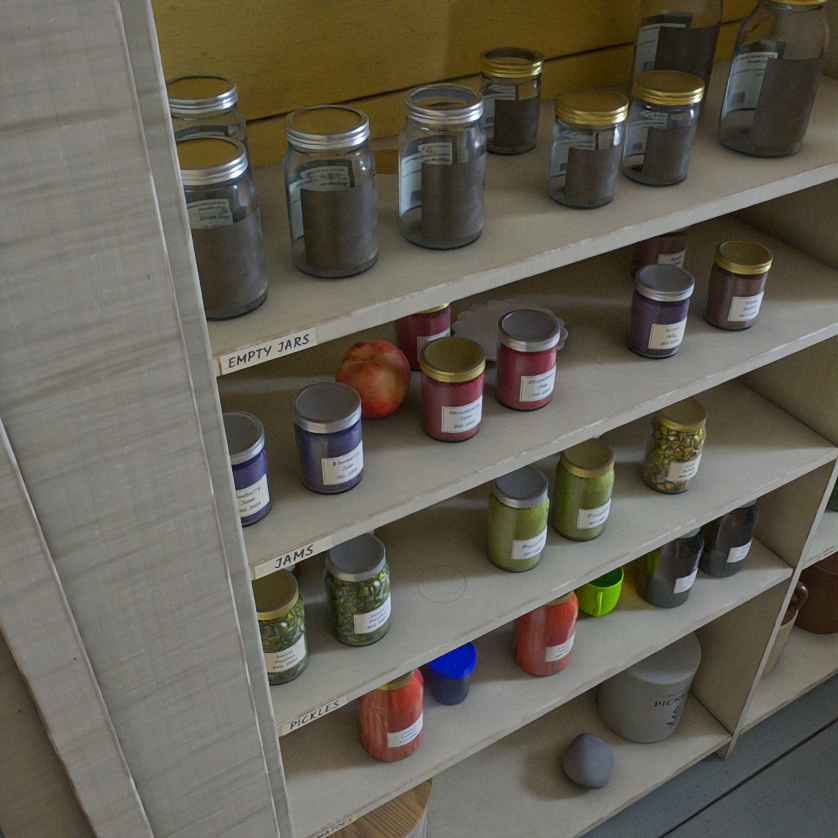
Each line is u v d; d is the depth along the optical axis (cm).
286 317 77.8
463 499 135.3
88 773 49.5
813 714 209.5
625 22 118.6
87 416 38.8
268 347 75.6
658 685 179.1
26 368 36.2
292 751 134.2
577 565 125.1
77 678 45.2
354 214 79.0
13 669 44.3
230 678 53.3
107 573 44.1
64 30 30.4
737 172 100.6
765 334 120.6
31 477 39.0
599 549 127.4
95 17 30.6
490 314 122.7
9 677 44.5
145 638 47.9
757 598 173.1
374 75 104.2
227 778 58.6
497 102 100.3
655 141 94.4
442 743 135.2
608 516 132.4
